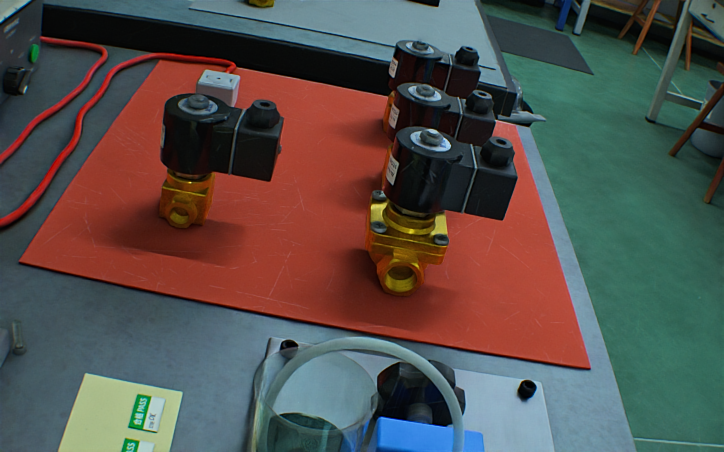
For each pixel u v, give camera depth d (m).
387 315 0.492
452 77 0.689
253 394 0.412
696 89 4.121
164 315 0.449
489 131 0.596
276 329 0.462
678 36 3.168
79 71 0.707
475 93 0.596
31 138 0.585
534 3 4.861
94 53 0.750
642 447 1.594
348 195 0.608
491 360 0.479
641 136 3.210
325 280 0.509
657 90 3.328
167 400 0.393
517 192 0.675
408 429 0.344
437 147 0.483
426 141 0.482
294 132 0.681
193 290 0.472
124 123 0.632
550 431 0.413
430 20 1.069
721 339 2.017
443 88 0.695
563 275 0.576
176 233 0.517
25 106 0.628
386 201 0.533
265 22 0.924
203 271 0.489
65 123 0.616
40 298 0.435
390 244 0.500
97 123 0.627
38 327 0.414
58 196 0.526
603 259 2.246
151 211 0.533
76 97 0.660
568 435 0.434
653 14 4.299
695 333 2.016
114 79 0.706
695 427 1.680
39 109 0.628
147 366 0.411
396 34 0.980
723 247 2.502
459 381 0.434
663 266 2.292
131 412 0.380
